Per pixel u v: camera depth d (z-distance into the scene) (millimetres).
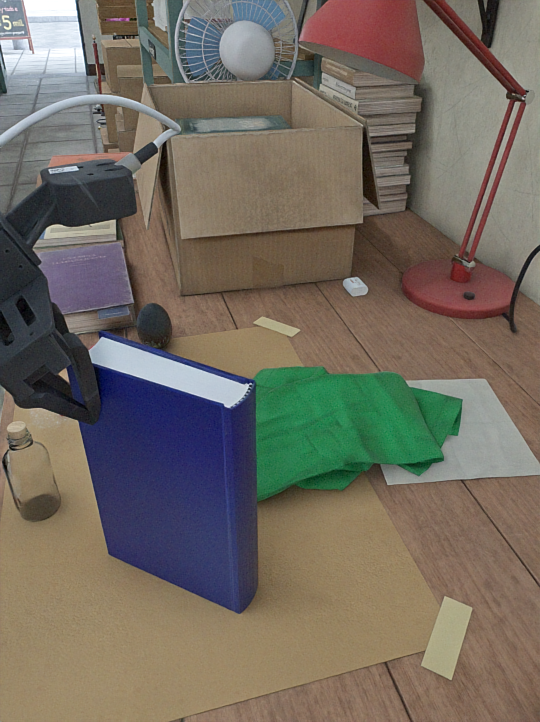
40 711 417
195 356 788
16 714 415
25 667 443
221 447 384
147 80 2258
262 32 1183
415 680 437
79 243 1054
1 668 442
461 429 666
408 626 471
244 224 845
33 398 368
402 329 848
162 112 1128
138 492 454
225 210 833
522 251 934
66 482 599
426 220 1204
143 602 488
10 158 4503
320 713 417
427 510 571
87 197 343
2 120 5543
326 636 464
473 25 968
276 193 842
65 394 403
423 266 975
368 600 490
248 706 421
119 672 440
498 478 606
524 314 885
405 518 563
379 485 598
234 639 461
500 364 776
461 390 728
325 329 848
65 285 878
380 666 445
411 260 1041
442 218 1145
